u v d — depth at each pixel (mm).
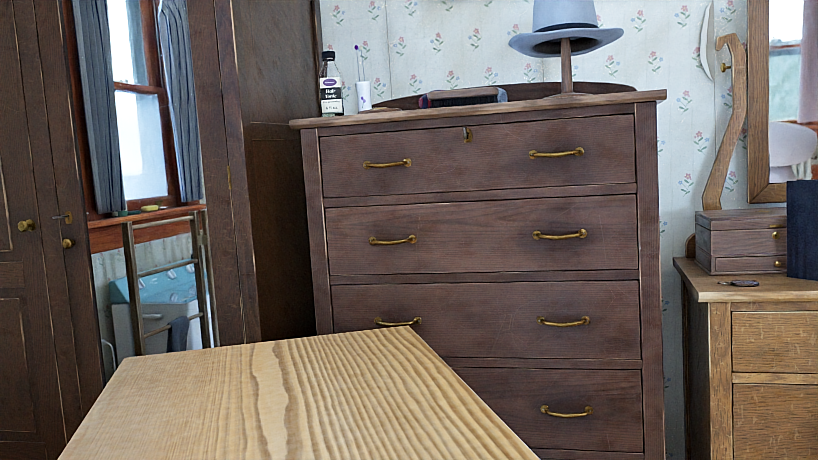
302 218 1976
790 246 1557
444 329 1676
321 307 1745
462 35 2065
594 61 1981
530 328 1623
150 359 1436
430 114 1602
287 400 1136
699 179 1950
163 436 1016
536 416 1646
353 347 1431
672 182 1968
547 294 1604
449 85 2092
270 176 1788
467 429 972
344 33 2154
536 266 1602
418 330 1693
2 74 1783
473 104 1662
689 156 1949
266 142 1773
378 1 2115
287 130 1888
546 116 1555
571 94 1678
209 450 955
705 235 1694
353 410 1073
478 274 1638
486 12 2039
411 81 2120
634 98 1488
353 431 990
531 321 1621
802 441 1477
